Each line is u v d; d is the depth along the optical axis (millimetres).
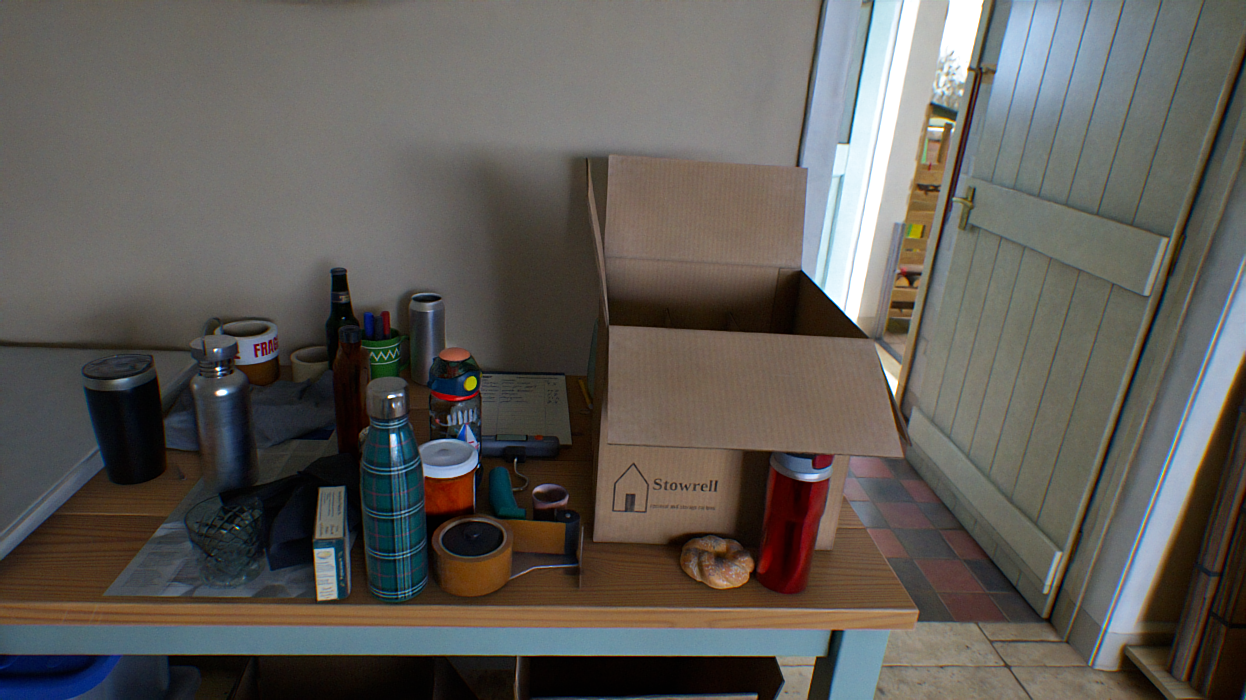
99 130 1314
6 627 898
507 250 1443
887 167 3908
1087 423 1945
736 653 992
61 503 1002
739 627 914
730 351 885
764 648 992
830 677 1001
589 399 1404
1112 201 1888
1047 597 2073
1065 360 2037
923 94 3784
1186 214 1686
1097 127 1950
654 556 988
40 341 1445
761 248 1216
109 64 1277
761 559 939
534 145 1375
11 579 865
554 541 965
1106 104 1921
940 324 2694
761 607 909
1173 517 1769
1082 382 1969
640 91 1353
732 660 1251
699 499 989
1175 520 1773
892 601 936
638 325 1248
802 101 1379
